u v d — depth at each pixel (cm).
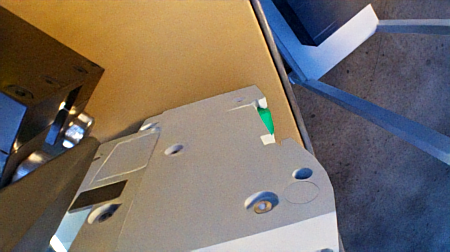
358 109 53.8
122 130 11.9
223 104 10.2
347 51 77.6
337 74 103.2
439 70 109.4
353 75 104.3
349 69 103.1
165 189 5.7
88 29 10.1
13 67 6.1
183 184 5.7
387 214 139.0
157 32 10.6
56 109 7.3
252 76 11.9
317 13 62.4
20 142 5.9
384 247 150.0
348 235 140.0
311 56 76.7
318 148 115.1
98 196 6.2
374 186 129.2
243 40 11.2
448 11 99.2
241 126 7.8
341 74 103.4
